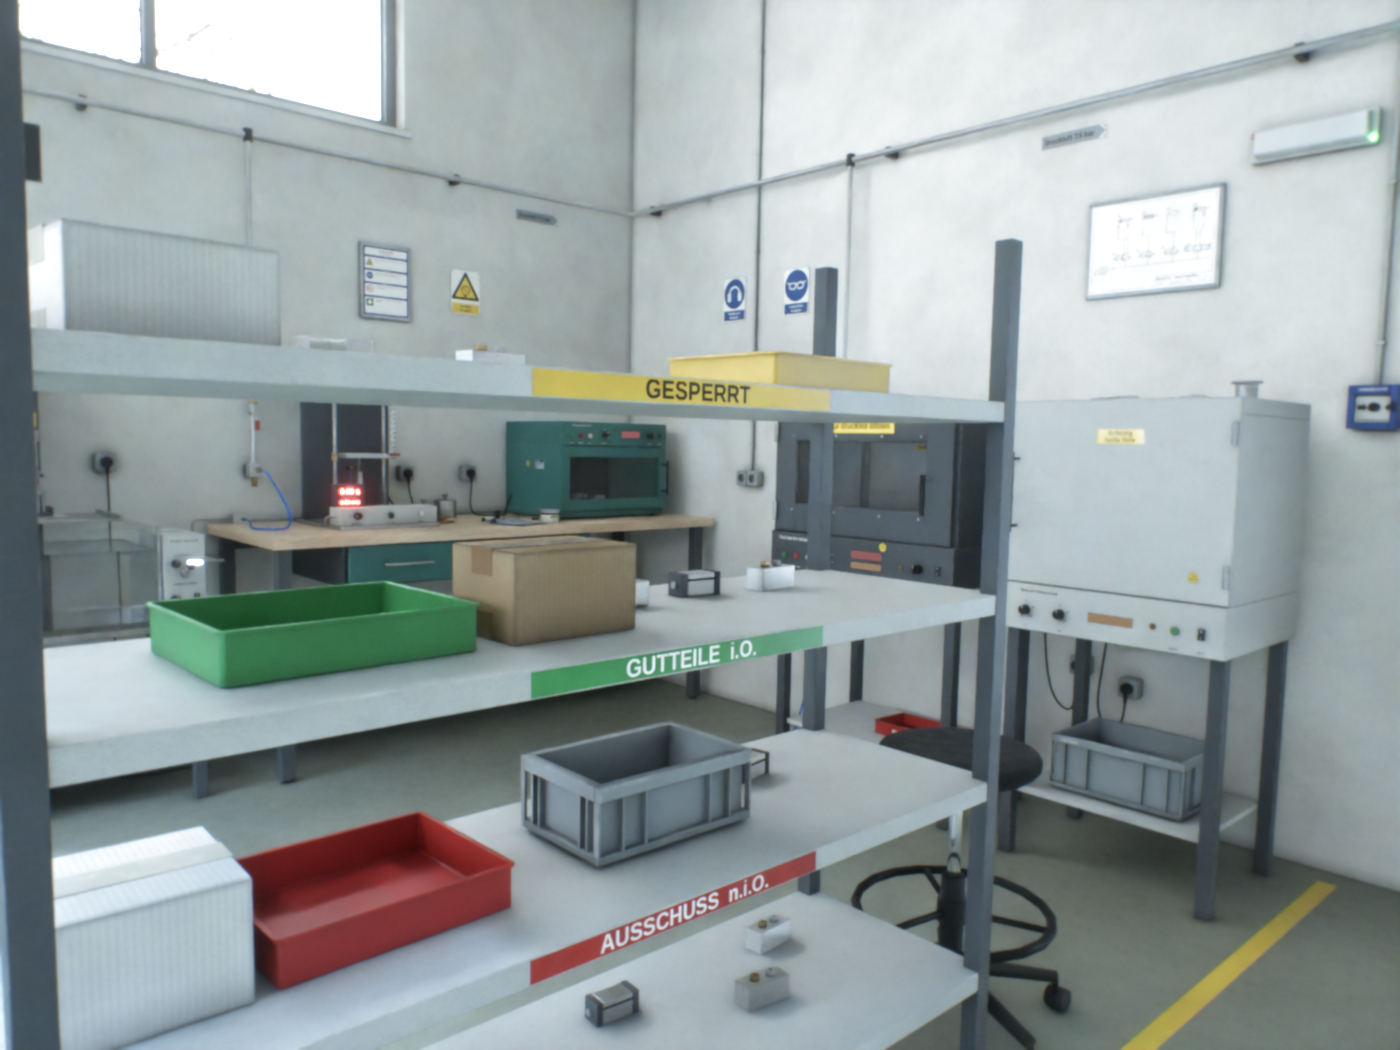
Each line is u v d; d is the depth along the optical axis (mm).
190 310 975
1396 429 2860
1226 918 2721
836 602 1665
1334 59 2930
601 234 5242
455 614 1199
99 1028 961
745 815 1589
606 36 5165
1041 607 2977
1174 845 3223
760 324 4704
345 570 3723
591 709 4740
